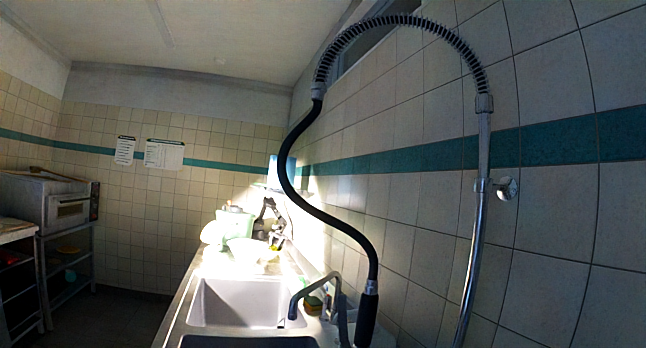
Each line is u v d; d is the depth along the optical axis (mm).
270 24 1662
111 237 2189
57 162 2019
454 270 516
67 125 2072
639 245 181
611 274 211
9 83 1225
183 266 2412
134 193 2301
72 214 1620
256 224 2322
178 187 2450
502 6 435
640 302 158
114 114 2260
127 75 2310
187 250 2437
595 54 256
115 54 2056
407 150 757
